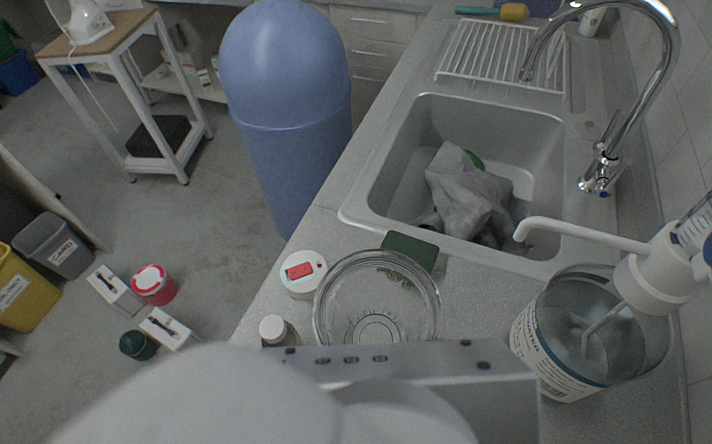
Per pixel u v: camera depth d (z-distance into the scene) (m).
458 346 0.179
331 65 1.080
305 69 1.030
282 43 0.996
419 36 1.130
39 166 2.323
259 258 1.710
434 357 0.167
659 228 0.539
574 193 0.667
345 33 1.537
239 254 1.734
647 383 0.448
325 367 0.166
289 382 0.074
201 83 2.442
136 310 1.554
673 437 0.374
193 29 2.663
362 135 0.829
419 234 0.636
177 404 0.058
